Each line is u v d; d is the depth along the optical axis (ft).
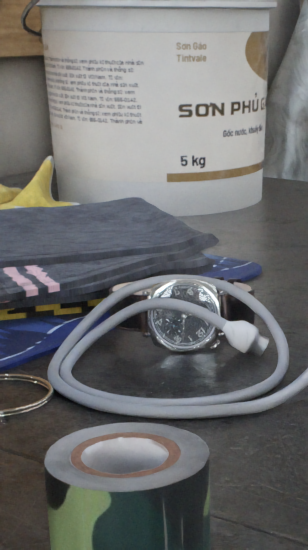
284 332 1.861
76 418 1.468
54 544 0.953
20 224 2.159
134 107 2.734
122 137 2.772
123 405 1.470
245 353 1.747
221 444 1.386
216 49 2.730
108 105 2.748
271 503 1.224
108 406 1.477
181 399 1.491
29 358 1.696
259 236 2.625
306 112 4.593
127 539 0.908
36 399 1.537
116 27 2.662
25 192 2.744
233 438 1.406
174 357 1.724
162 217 2.175
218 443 1.389
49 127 3.638
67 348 1.676
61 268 1.925
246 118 2.885
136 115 2.742
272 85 4.629
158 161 2.791
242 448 1.374
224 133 2.835
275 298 2.075
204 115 2.779
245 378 1.631
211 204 2.891
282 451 1.366
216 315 1.686
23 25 2.869
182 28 2.670
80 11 2.684
